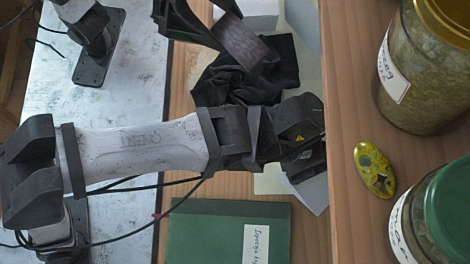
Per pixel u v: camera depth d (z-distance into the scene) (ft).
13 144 1.713
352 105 1.304
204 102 3.028
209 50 3.185
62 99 3.320
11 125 5.707
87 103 3.294
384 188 1.194
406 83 1.063
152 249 2.897
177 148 1.805
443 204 0.844
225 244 2.655
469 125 1.259
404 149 1.248
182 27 1.930
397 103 1.155
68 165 1.616
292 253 2.661
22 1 5.907
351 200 1.209
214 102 2.915
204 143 1.848
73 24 2.929
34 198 1.570
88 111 3.271
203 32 1.894
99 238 2.941
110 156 1.698
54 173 1.584
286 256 2.607
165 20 1.838
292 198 2.776
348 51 1.367
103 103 3.285
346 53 1.365
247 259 2.616
